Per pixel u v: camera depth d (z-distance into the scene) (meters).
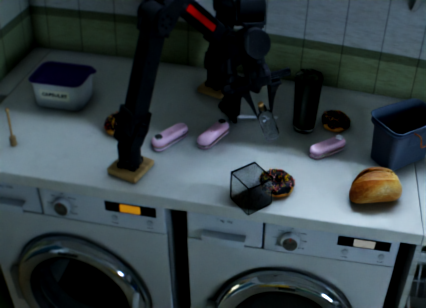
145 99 1.298
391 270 1.554
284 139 1.612
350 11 1.750
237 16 1.215
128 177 1.344
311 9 1.747
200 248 1.514
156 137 1.458
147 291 1.633
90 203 1.420
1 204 1.393
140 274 1.579
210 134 1.522
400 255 1.679
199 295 1.626
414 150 1.594
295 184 1.462
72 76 1.535
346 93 1.888
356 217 1.404
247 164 1.492
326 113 1.699
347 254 1.514
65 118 1.509
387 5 1.737
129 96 1.291
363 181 1.410
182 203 1.345
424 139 1.593
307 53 1.837
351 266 1.546
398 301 1.618
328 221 1.375
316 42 1.814
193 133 1.558
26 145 1.387
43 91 1.492
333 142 1.595
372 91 1.918
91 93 1.602
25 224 1.473
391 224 1.407
